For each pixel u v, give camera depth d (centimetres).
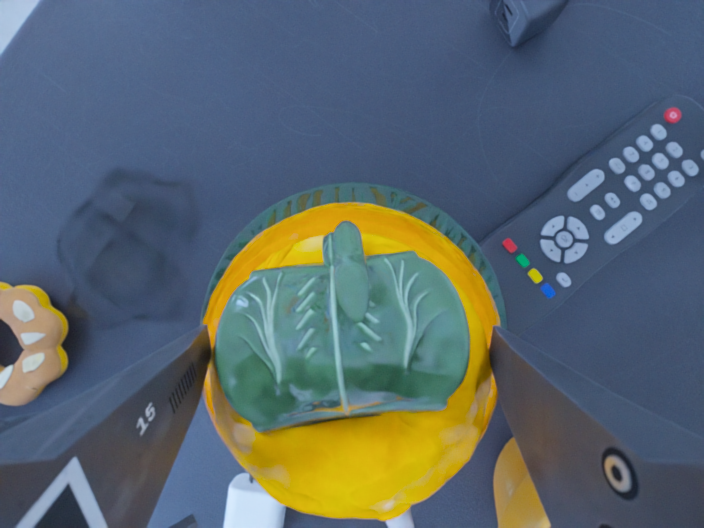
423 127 32.6
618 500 7.5
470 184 32.3
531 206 29.6
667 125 29.1
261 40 33.3
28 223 34.0
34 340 30.8
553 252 29.2
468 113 32.4
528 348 10.9
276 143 33.1
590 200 29.3
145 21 33.8
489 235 30.2
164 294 33.5
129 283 33.3
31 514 6.5
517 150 32.1
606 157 29.2
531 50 32.2
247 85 33.3
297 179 33.0
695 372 31.2
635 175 29.1
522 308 29.4
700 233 31.4
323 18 33.1
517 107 32.2
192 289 33.3
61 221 33.9
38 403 33.9
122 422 8.5
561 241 29.2
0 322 34.0
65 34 34.2
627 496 7.3
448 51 32.6
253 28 33.3
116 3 33.9
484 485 31.9
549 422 9.5
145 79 33.7
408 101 32.7
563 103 32.0
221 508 33.0
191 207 33.2
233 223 33.2
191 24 33.6
